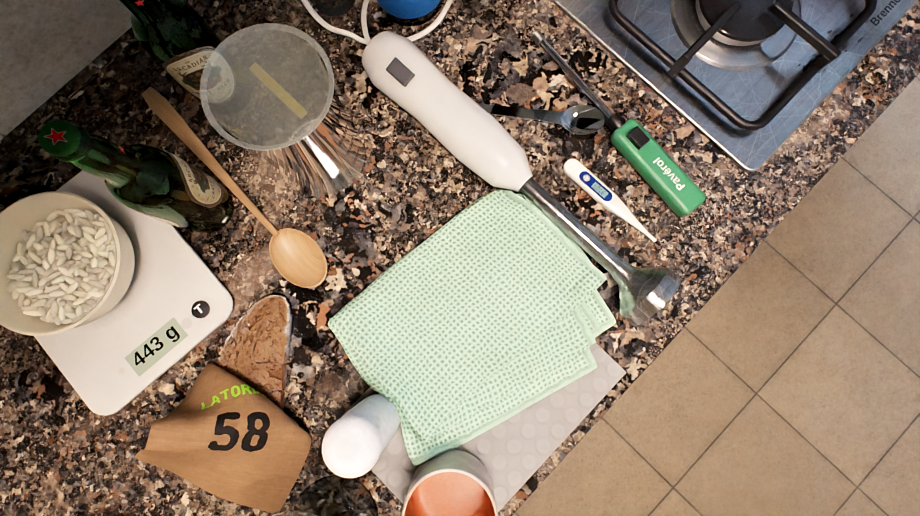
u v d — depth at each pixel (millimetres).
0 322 470
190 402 495
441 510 515
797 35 580
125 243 496
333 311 548
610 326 540
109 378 522
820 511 1362
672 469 1379
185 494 523
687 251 554
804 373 1411
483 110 529
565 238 545
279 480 508
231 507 521
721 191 563
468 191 565
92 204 485
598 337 542
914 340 1421
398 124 576
